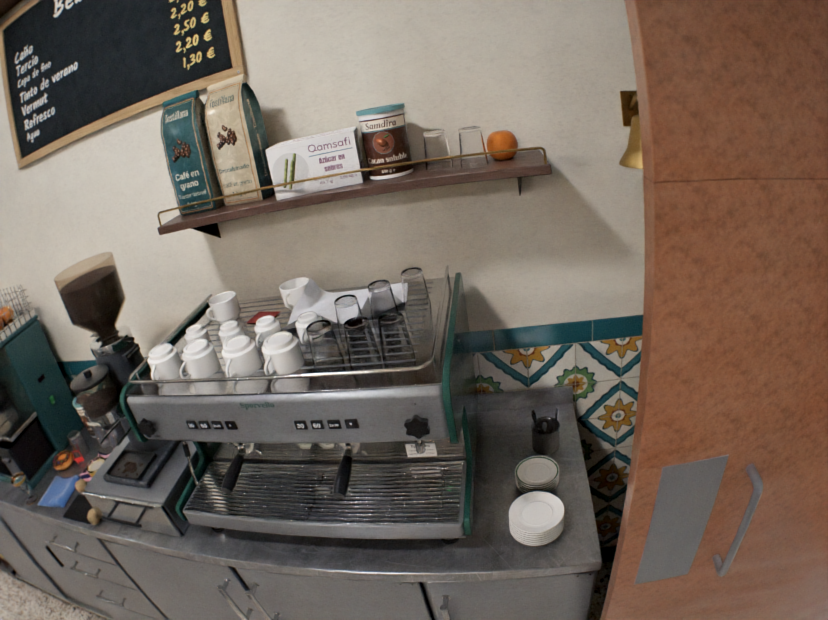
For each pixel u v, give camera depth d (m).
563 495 1.142
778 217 0.466
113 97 1.180
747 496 0.654
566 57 1.059
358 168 1.086
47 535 1.286
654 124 0.447
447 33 1.066
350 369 0.951
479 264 1.316
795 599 0.815
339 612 1.135
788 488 0.643
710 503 0.663
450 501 1.091
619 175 1.170
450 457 1.172
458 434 0.910
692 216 0.483
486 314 1.377
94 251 1.425
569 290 1.320
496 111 1.139
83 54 1.119
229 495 1.143
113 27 1.082
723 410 0.585
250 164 1.103
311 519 1.049
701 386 0.572
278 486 1.160
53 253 1.449
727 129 0.435
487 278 1.331
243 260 1.382
